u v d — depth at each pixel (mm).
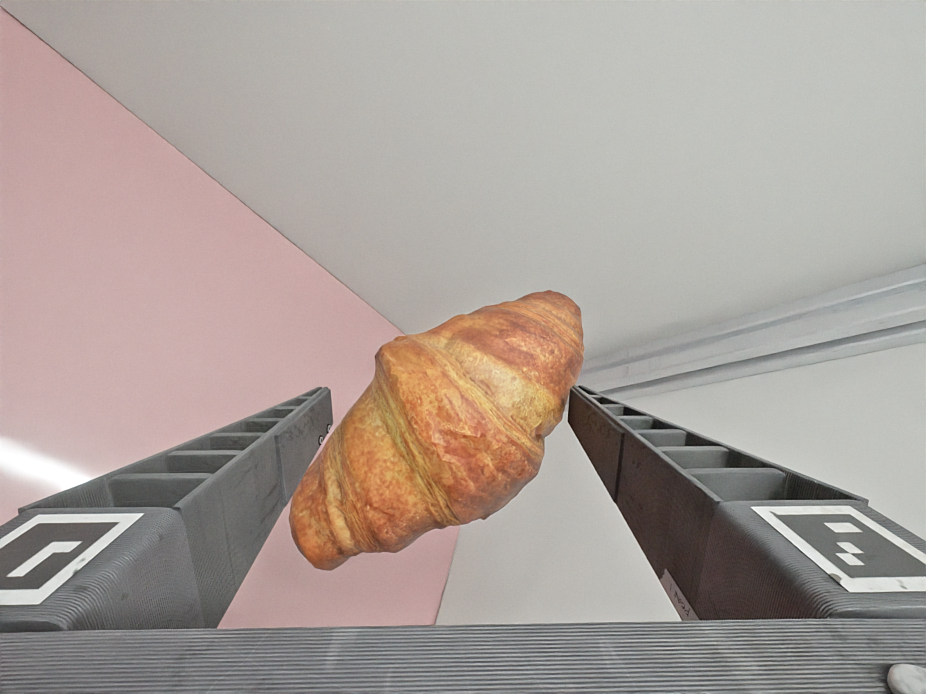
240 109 336
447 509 138
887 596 52
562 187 312
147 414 316
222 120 349
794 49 216
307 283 447
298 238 440
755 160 262
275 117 333
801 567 57
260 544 99
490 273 402
